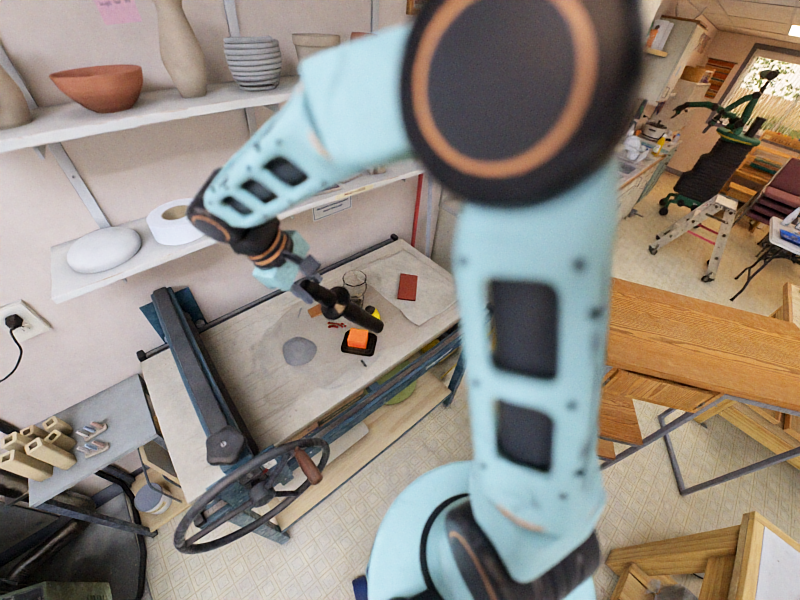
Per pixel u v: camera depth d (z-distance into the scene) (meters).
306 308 1.245
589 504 0.204
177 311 0.933
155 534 1.271
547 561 0.220
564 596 0.253
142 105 0.603
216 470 0.794
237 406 0.931
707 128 3.325
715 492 1.565
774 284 3.157
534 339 0.171
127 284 0.927
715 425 1.868
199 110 0.613
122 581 1.144
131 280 0.929
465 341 0.189
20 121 0.486
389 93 0.155
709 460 1.698
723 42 4.308
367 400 1.010
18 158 0.607
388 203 1.564
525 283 0.161
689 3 2.801
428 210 1.698
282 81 0.823
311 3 0.825
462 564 0.293
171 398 0.924
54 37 0.547
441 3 0.112
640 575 1.140
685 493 1.525
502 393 0.185
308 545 1.324
